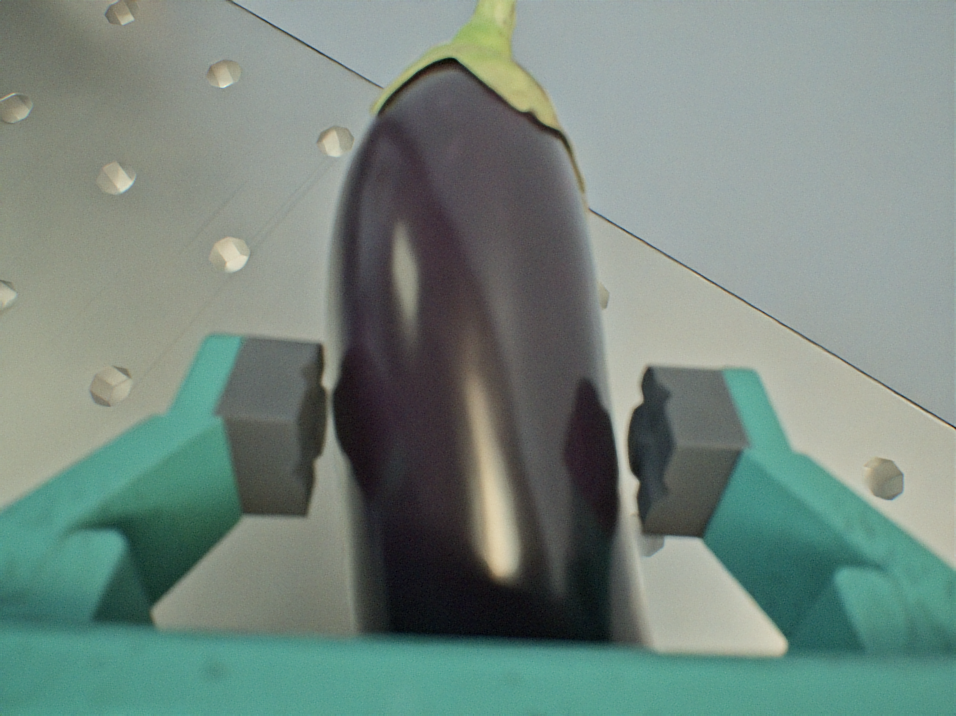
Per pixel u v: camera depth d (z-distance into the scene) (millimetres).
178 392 81
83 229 225
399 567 87
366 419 91
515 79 103
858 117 144
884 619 65
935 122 135
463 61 102
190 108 242
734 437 84
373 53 231
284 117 241
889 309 185
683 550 195
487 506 85
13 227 225
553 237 95
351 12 220
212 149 236
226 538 193
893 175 150
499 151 95
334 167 235
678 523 92
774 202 178
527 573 84
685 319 219
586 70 180
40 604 58
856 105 142
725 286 221
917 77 130
